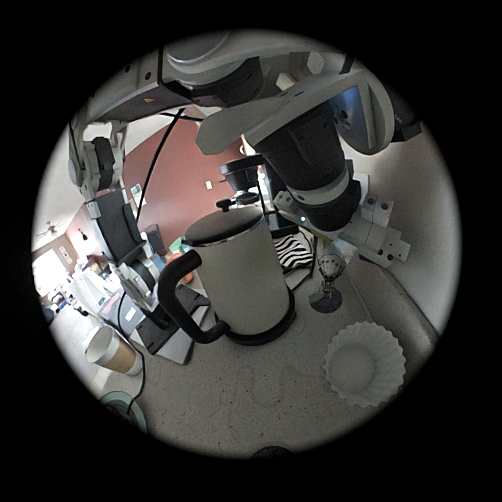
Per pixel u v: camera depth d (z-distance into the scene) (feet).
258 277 0.579
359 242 0.373
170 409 0.384
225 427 0.315
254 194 1.693
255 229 0.538
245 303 0.603
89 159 0.296
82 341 3.260
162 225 8.210
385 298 0.485
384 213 0.274
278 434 0.260
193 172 6.425
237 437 0.269
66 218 7.466
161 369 0.619
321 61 0.298
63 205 5.066
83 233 9.889
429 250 0.258
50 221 5.042
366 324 0.431
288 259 1.275
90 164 0.308
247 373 0.579
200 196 7.079
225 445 0.234
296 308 0.896
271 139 0.193
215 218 0.606
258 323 0.668
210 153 0.222
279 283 0.690
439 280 0.207
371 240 0.332
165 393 0.470
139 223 8.311
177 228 8.214
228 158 5.978
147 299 0.848
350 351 0.469
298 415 0.319
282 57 0.184
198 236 0.514
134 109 0.249
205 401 0.444
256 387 0.497
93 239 10.050
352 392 0.297
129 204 0.600
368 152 0.220
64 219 7.235
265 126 0.166
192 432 0.283
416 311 0.283
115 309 2.829
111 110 0.199
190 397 0.462
